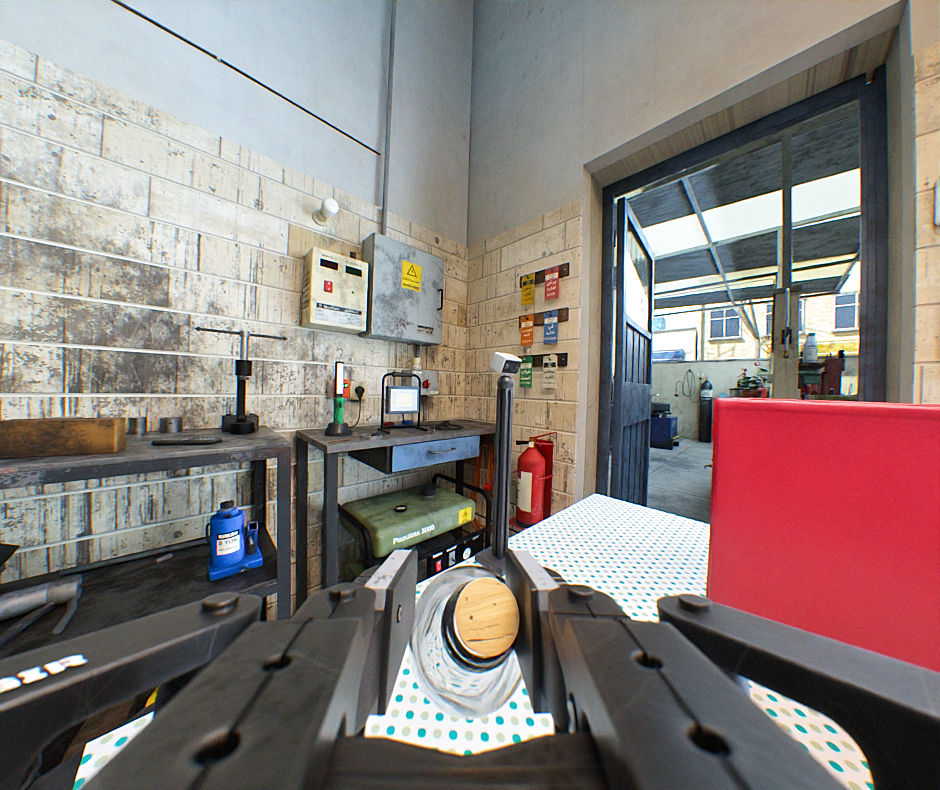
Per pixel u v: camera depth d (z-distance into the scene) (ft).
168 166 3.034
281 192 3.779
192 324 3.223
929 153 2.178
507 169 5.473
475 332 5.936
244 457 2.435
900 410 0.762
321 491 4.233
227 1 3.347
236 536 2.691
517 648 0.236
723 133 3.705
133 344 2.907
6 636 1.780
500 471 1.556
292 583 3.977
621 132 3.981
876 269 2.830
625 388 5.065
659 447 17.828
